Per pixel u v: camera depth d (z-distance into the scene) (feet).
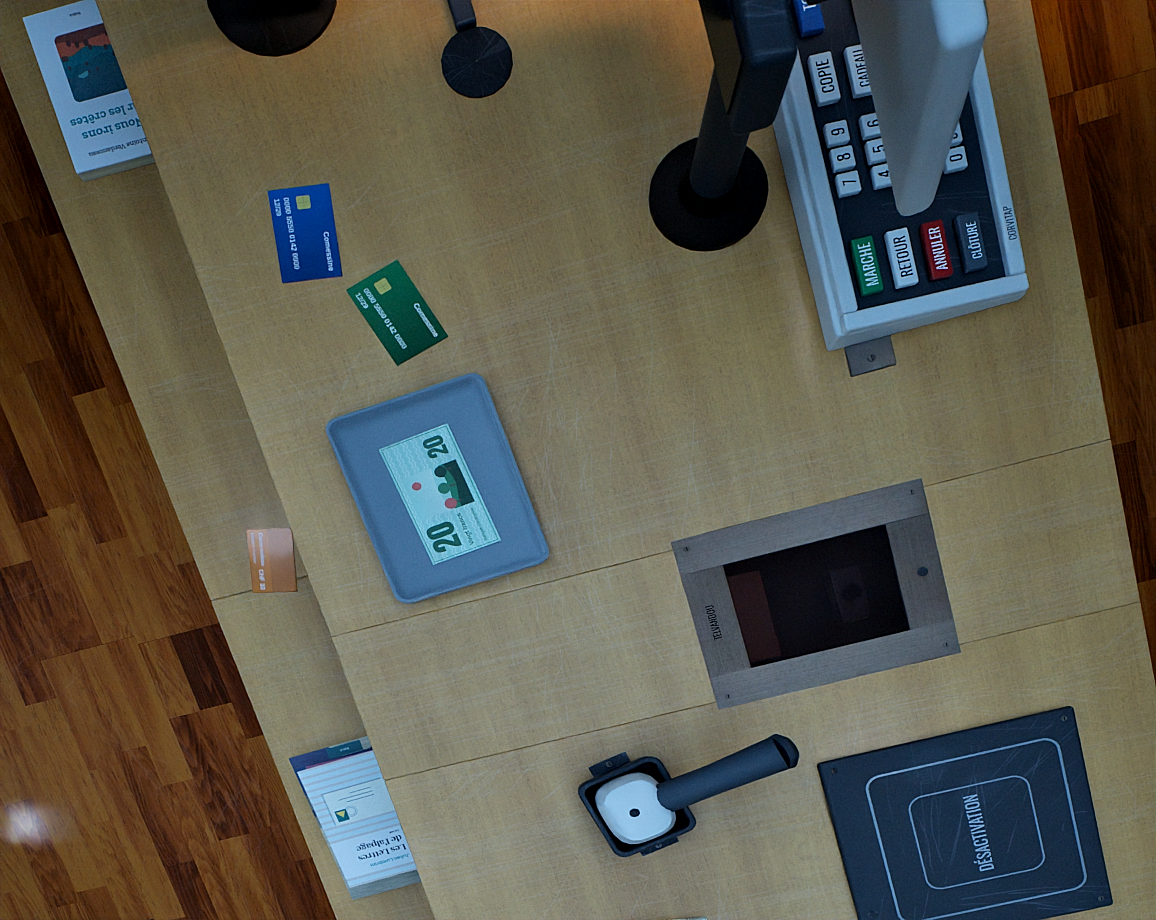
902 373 2.851
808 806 3.176
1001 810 3.115
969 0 1.619
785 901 3.258
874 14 1.990
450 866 3.284
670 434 2.921
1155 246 5.293
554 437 2.938
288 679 3.953
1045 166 2.706
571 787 3.198
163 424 3.736
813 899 3.252
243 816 6.325
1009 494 2.917
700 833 3.215
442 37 2.699
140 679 6.137
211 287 2.882
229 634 3.920
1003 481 2.909
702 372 2.875
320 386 2.934
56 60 3.406
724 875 3.246
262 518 3.804
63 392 5.741
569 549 3.015
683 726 3.132
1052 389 2.842
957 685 3.060
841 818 3.145
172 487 3.792
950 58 1.681
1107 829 3.149
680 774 3.171
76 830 6.402
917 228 2.680
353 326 2.889
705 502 2.963
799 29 2.552
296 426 2.965
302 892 6.433
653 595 3.037
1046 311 2.794
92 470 5.841
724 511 2.967
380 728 3.180
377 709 3.165
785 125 2.625
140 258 3.598
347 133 2.767
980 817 3.122
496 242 2.817
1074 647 3.016
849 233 2.671
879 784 3.113
